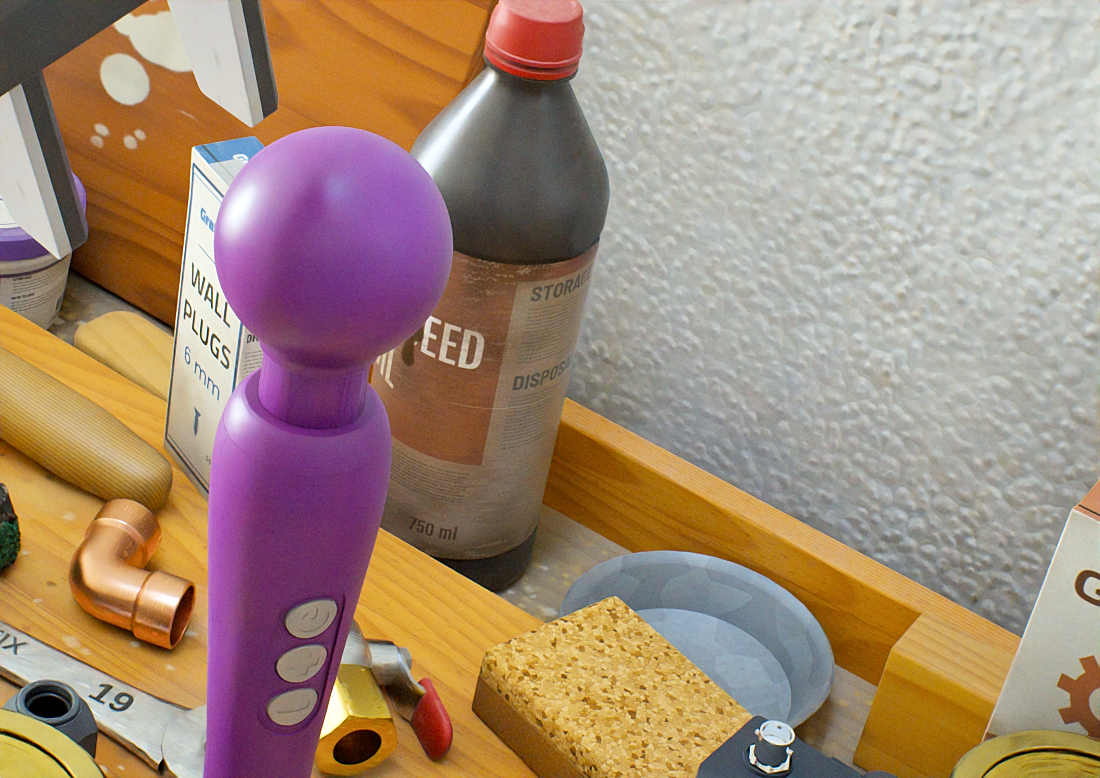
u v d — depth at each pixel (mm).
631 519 959
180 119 1026
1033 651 739
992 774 691
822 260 919
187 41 514
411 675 790
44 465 866
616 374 998
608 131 957
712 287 951
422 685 788
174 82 1025
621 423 1005
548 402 883
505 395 868
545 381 874
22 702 706
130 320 990
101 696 769
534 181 827
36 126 463
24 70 437
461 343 855
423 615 842
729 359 960
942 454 916
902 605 895
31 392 866
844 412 938
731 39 905
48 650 783
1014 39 835
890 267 902
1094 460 877
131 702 769
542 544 961
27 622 804
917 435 920
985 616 933
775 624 919
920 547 940
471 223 829
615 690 780
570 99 836
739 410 967
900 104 873
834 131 894
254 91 506
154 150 1036
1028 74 837
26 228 499
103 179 1053
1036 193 853
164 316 1045
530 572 944
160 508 862
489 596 856
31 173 472
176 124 1028
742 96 912
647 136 946
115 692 772
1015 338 878
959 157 867
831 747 882
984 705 830
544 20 810
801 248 922
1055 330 867
